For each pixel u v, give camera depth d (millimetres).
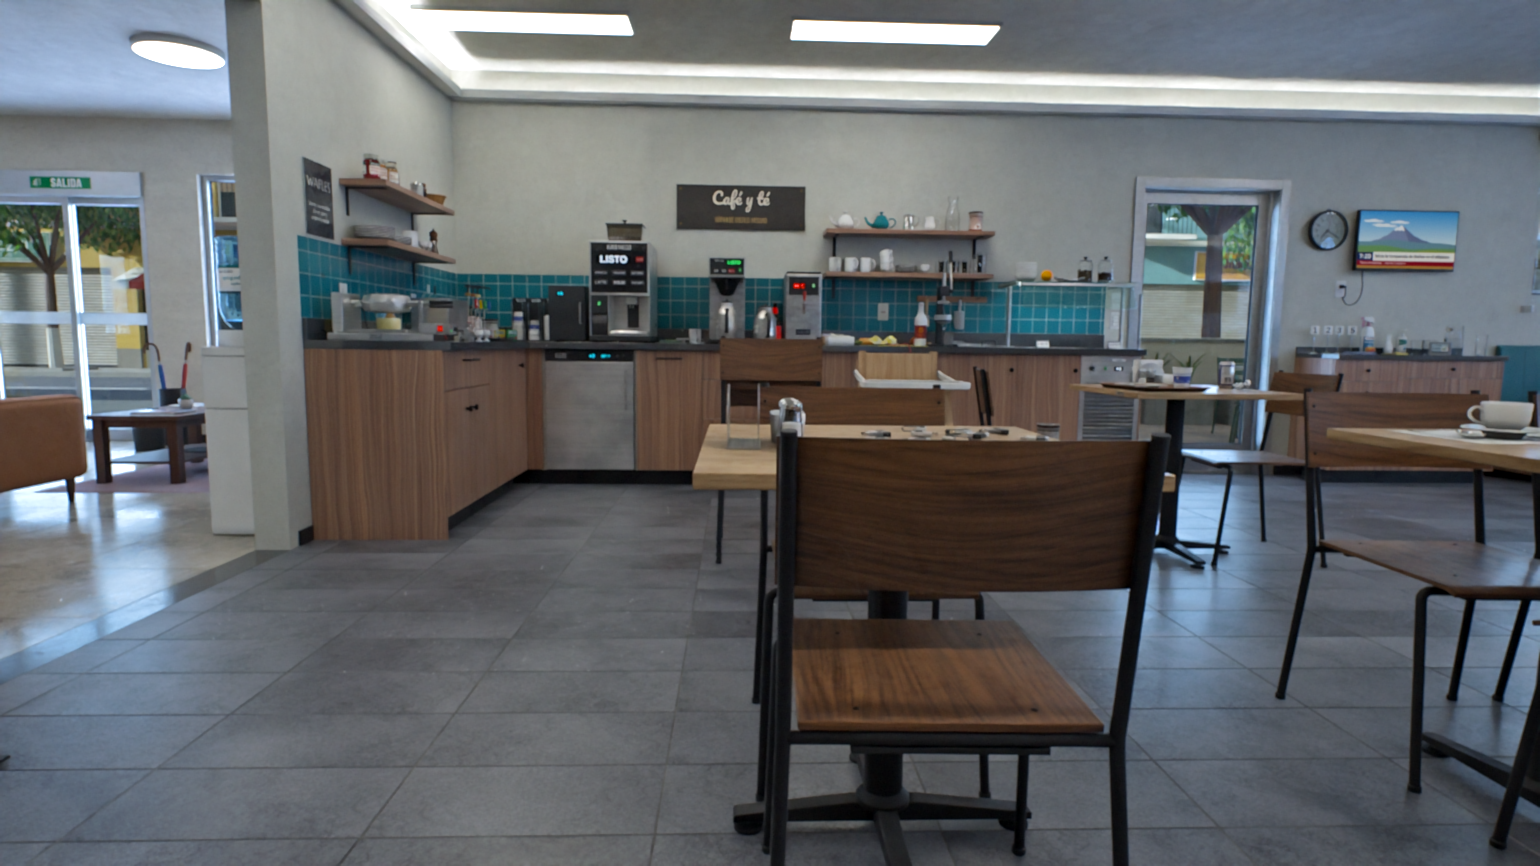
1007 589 1017
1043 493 985
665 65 5512
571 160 5746
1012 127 5842
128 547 3671
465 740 1946
